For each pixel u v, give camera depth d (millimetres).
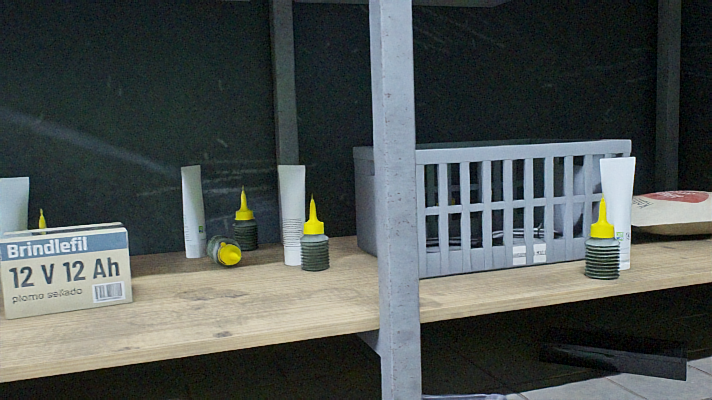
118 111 1288
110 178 1296
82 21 1252
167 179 1331
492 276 1006
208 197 1361
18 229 1067
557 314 1458
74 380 1169
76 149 1271
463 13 1506
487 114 1552
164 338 761
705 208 1211
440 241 1001
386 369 800
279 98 1309
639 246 1196
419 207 983
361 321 812
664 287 963
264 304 892
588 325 1373
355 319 811
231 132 1363
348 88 1435
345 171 1452
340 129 1439
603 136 1665
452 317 853
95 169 1285
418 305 786
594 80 1639
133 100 1295
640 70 1682
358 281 1005
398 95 751
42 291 875
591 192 1081
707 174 1630
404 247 772
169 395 1086
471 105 1536
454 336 1334
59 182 1267
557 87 1607
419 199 981
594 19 1622
